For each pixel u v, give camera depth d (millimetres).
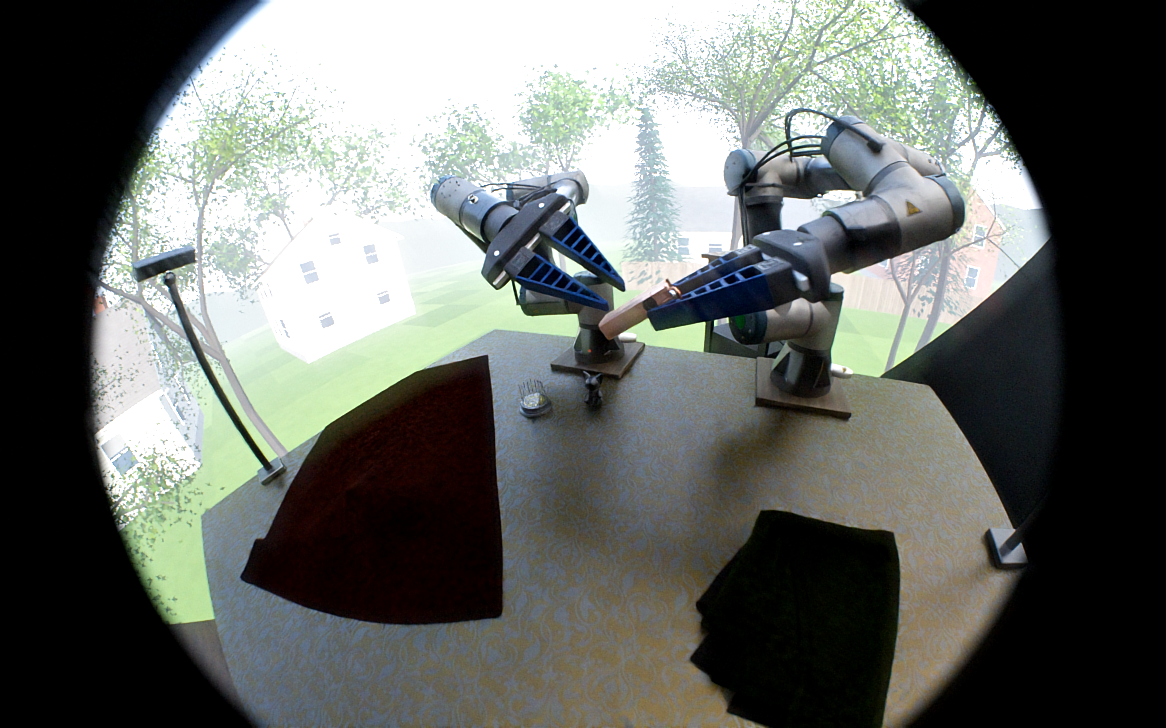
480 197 345
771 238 242
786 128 298
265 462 439
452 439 522
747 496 351
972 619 111
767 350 1294
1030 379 581
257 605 218
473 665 208
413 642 223
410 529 344
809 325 432
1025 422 543
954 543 192
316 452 507
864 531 208
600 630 236
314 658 184
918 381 1314
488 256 332
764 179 369
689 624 229
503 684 193
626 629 234
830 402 466
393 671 192
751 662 162
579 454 466
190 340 301
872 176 186
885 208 169
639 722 157
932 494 261
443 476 440
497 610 257
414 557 313
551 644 227
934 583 169
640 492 387
